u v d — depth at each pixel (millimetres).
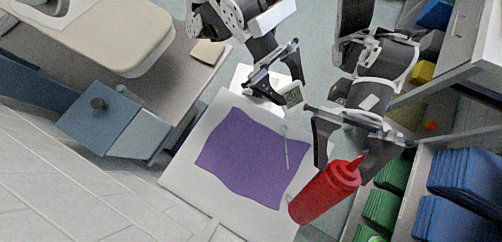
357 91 244
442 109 1190
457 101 1208
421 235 709
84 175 371
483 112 1038
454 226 685
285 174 567
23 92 486
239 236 527
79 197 297
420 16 1370
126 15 574
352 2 331
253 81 311
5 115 432
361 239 985
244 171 569
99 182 377
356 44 315
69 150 443
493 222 765
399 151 241
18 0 316
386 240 976
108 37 549
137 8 583
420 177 817
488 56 535
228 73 1541
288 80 990
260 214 534
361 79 245
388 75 241
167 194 527
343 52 372
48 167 328
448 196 775
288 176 564
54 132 499
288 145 594
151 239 297
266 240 515
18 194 235
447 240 671
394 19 1723
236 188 554
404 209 779
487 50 541
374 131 251
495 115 972
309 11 1747
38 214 225
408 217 769
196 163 575
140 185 481
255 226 525
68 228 228
